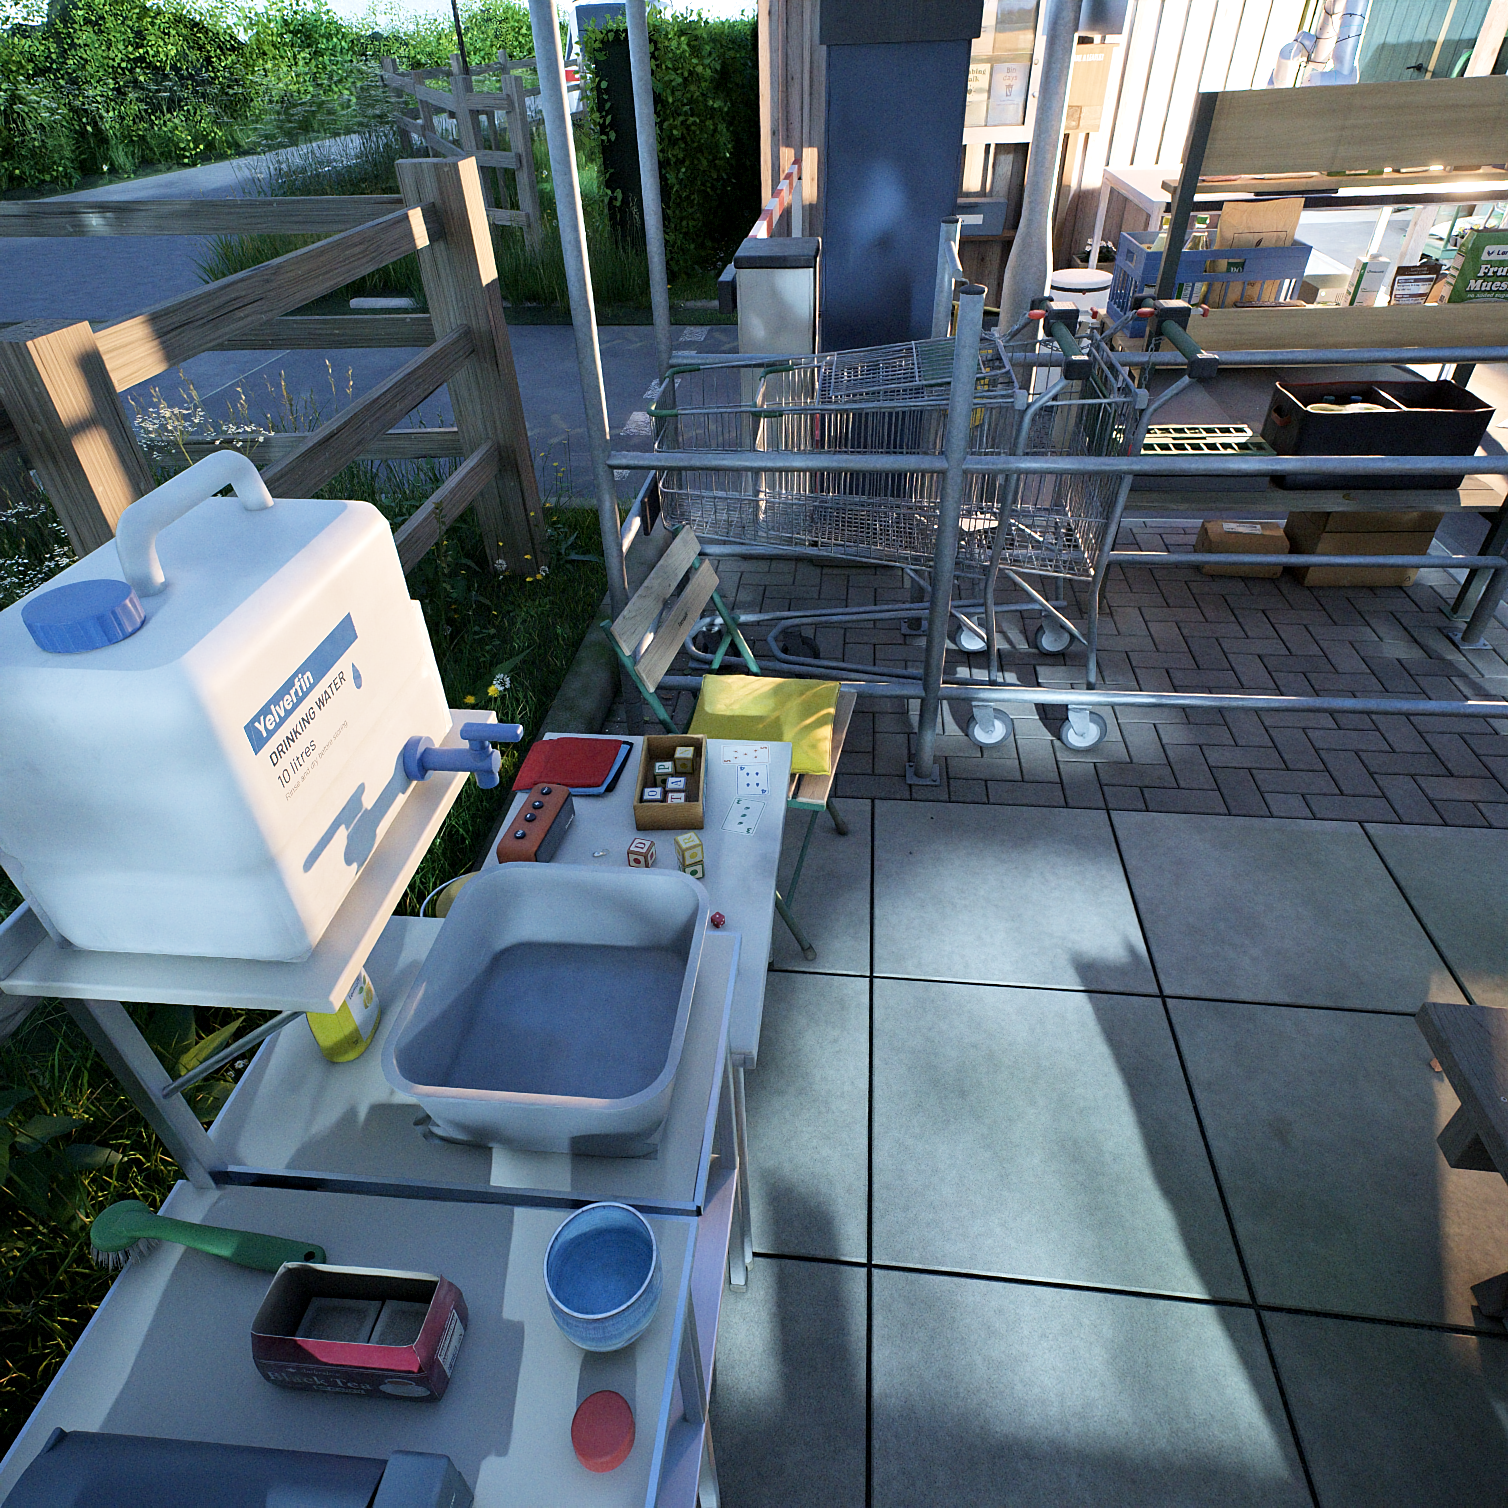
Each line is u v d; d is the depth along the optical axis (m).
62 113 12.596
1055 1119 1.782
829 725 1.979
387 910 0.740
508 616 3.204
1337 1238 1.604
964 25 2.630
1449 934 2.114
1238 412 4.845
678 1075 0.953
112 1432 0.731
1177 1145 1.737
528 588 3.323
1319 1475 1.355
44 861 0.643
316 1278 0.774
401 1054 0.864
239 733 0.598
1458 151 2.471
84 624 0.575
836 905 2.225
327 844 0.703
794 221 6.109
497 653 3.003
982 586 3.461
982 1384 1.445
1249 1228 1.619
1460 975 2.026
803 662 2.741
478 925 1.023
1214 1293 1.540
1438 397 3.227
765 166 6.181
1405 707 2.310
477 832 2.325
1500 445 4.362
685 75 6.850
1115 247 6.252
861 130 2.809
